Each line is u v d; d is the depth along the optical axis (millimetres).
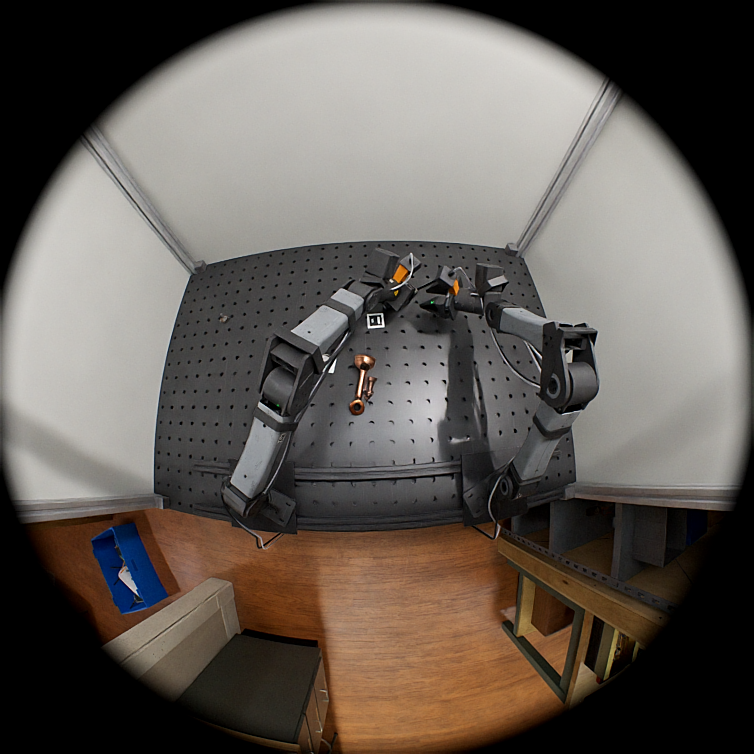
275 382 408
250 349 720
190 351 722
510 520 1217
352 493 607
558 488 570
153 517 1178
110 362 463
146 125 264
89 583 905
